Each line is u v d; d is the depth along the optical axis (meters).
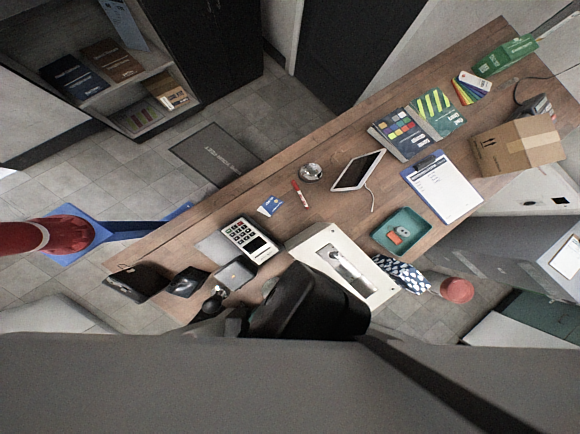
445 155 0.502
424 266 1.520
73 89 0.802
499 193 0.977
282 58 1.310
